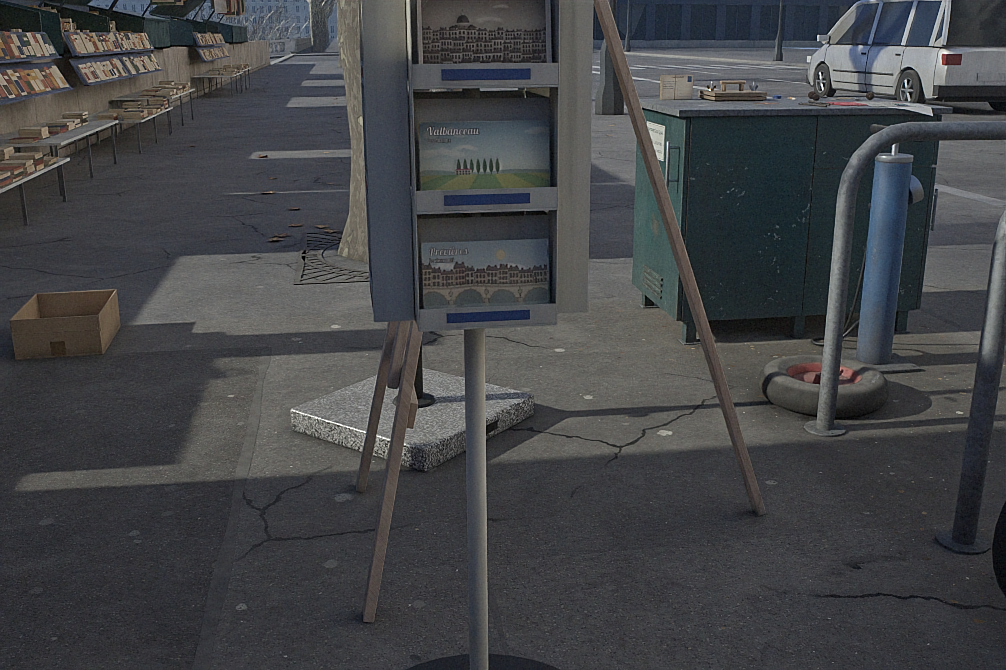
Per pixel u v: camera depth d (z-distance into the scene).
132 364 3.290
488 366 3.256
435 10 1.102
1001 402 2.913
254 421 2.800
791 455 2.559
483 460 1.384
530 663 1.694
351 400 2.774
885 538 2.132
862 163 2.495
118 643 1.772
